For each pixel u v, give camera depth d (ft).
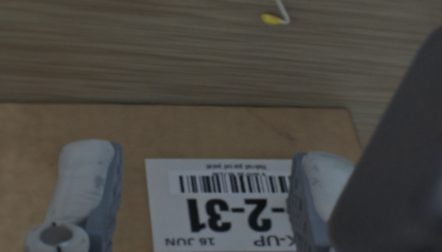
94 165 0.730
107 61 1.478
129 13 1.426
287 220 1.395
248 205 1.404
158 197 1.395
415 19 1.487
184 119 1.516
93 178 0.716
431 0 1.467
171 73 1.506
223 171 1.444
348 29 1.486
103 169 0.729
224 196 1.411
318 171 0.743
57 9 1.408
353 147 1.519
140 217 1.371
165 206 1.385
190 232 1.357
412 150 0.263
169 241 1.342
